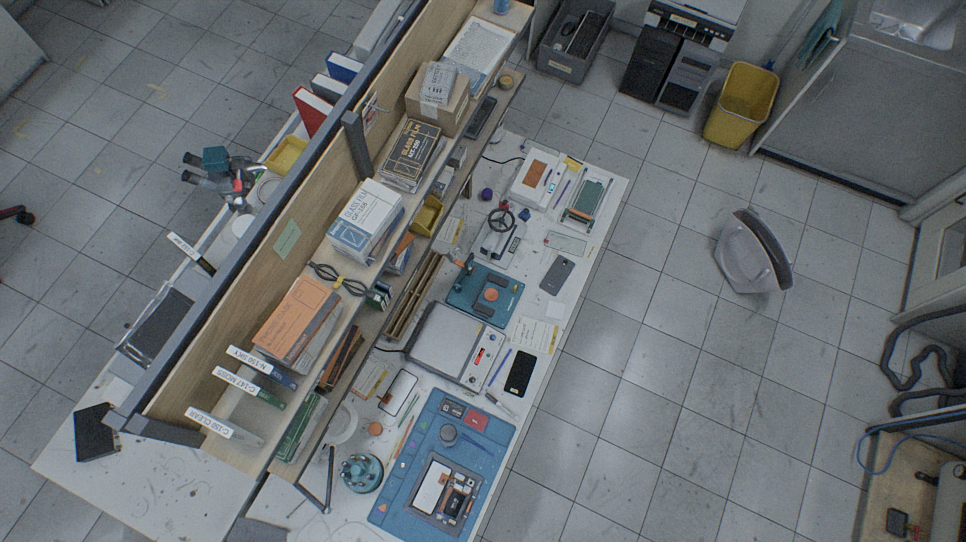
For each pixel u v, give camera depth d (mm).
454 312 1900
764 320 2784
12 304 2759
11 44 3080
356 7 3527
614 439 2558
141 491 1724
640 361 2697
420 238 1685
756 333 2758
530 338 1924
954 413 2095
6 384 2612
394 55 1312
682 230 2967
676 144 3173
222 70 3324
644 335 2746
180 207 2976
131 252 2873
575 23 3497
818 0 2823
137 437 1783
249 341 1239
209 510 1706
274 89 3277
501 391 1855
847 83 2521
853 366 2703
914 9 2522
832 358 2716
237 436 1052
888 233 2978
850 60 2426
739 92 3211
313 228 1298
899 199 2935
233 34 3429
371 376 1865
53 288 2793
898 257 2926
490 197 2104
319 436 1465
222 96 3252
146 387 1033
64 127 3155
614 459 2525
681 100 3158
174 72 3313
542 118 3227
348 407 1624
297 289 1211
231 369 1216
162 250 2880
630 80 3188
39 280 2808
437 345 1855
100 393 1834
